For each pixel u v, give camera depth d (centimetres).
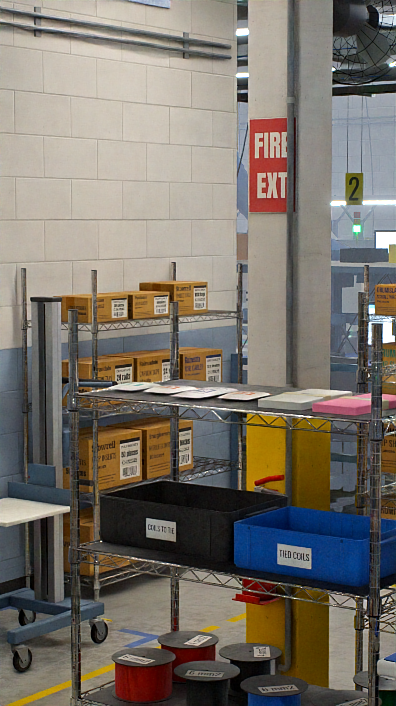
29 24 697.3
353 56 1523.3
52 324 626.7
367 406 341.5
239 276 773.1
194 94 811.9
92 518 713.7
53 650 629.3
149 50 777.4
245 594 471.8
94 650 629.2
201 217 823.3
